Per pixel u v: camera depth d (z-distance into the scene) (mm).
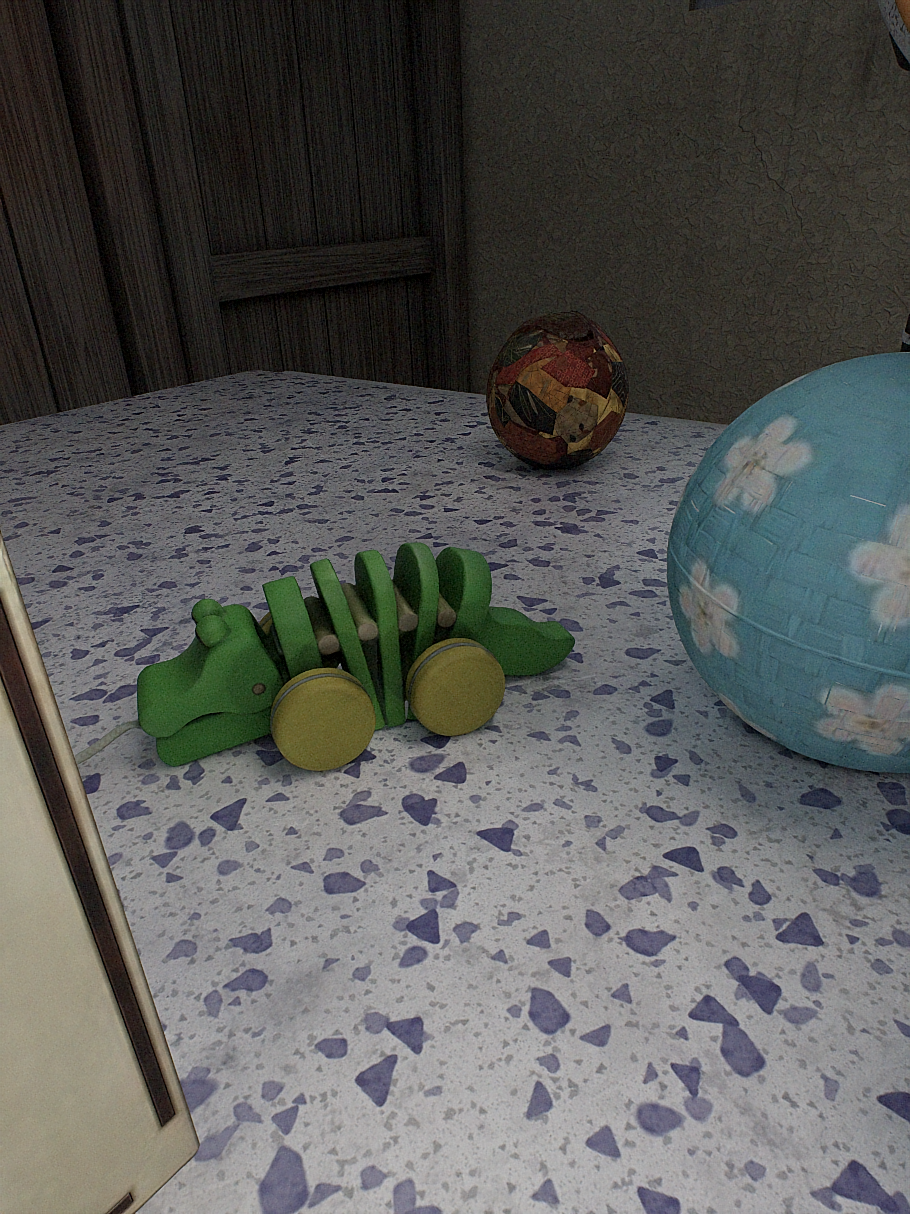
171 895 312
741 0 1574
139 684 380
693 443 844
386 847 331
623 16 1690
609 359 716
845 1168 216
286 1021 262
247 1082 244
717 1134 225
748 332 1777
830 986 265
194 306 1561
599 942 284
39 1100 179
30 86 1292
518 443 745
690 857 319
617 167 1818
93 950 179
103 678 463
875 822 332
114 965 185
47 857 164
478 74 1941
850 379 302
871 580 270
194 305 1561
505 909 299
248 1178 220
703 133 1680
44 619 535
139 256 1470
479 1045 251
